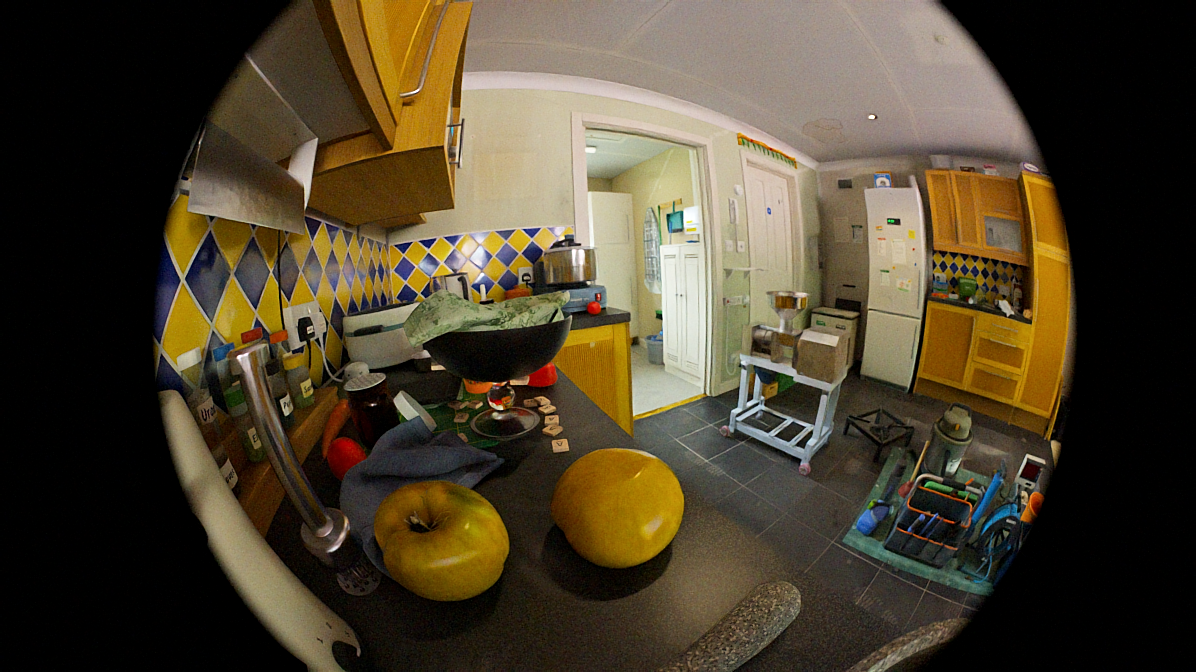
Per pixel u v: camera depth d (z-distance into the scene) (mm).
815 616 93
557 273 1271
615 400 1328
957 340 1311
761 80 1339
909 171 1727
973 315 1126
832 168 2643
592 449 343
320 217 502
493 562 130
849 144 1959
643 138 1924
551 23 877
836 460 1352
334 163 295
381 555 133
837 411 1878
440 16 264
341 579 93
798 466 1404
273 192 154
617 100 1672
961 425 692
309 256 456
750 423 1966
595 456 209
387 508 134
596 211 3569
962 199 1071
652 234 3438
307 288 452
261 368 82
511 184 1517
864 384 2203
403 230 1294
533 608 135
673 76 1456
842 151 2185
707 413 2192
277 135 149
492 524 149
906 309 1768
